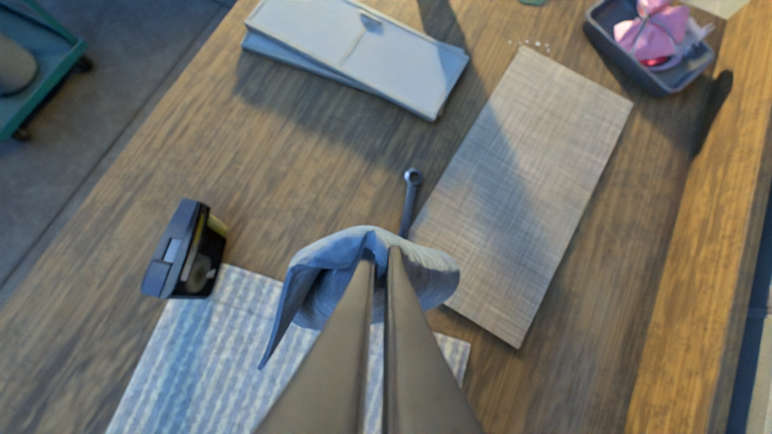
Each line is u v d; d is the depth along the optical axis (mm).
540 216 472
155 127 481
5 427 380
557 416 410
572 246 466
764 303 361
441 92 493
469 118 509
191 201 366
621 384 423
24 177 1366
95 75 1497
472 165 487
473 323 433
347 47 504
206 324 414
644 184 495
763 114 423
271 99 501
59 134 1419
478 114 511
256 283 429
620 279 457
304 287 157
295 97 504
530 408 411
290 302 151
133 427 382
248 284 428
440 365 93
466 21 555
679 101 535
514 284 446
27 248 1296
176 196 457
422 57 505
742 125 446
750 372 344
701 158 490
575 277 455
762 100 434
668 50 514
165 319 413
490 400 411
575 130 510
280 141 485
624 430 406
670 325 412
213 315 417
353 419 77
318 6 519
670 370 385
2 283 1261
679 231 466
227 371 402
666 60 549
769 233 389
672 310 419
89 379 397
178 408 389
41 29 1399
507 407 410
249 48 512
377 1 556
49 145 1405
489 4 566
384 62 501
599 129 512
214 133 483
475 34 549
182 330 411
